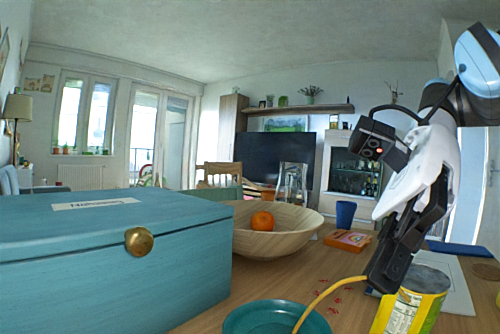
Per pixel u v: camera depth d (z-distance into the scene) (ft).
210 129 15.704
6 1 1.526
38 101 7.429
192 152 16.360
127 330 0.567
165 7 6.270
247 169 12.511
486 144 3.990
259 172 12.037
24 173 5.365
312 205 11.210
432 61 7.304
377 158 0.746
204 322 0.814
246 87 13.719
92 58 9.211
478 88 0.371
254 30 8.129
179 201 1.003
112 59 9.977
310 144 10.281
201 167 4.202
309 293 1.090
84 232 0.483
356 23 6.541
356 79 9.698
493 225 3.793
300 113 11.550
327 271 1.346
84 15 5.615
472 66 0.364
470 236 4.538
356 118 9.855
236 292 1.080
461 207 4.792
